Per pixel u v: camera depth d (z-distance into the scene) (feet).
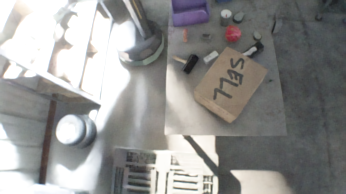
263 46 3.240
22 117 5.647
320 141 5.213
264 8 3.692
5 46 3.874
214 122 3.217
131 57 6.229
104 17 7.383
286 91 5.809
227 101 2.683
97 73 6.663
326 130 5.264
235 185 5.305
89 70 6.177
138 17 5.170
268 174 5.234
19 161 5.371
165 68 6.719
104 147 6.259
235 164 5.470
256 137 5.584
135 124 6.311
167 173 5.639
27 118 5.861
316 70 5.822
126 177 5.350
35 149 6.086
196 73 3.522
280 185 5.089
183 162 5.224
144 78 6.741
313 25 6.280
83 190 5.656
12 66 4.161
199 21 3.757
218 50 3.583
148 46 6.091
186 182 5.549
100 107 6.700
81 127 5.619
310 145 5.239
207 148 5.728
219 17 3.790
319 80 5.716
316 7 6.466
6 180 4.742
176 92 3.480
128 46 6.213
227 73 2.789
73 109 6.863
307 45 6.110
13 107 5.245
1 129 4.789
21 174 5.403
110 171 5.999
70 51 5.595
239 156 5.514
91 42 6.276
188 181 5.548
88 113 6.712
